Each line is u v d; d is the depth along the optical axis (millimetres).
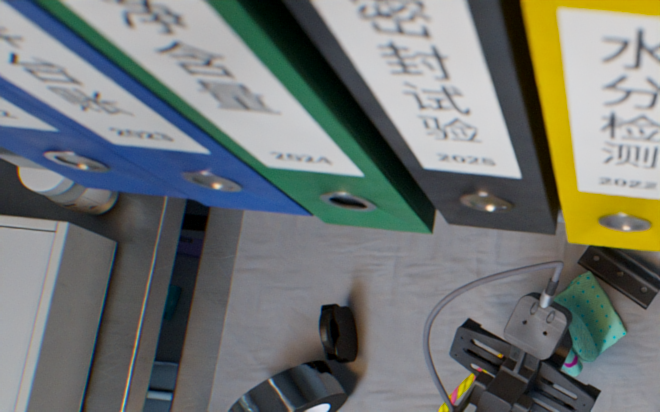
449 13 242
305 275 973
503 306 968
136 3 240
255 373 952
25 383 787
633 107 287
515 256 979
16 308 802
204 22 248
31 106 363
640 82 266
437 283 972
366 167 377
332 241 980
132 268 902
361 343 959
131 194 917
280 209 490
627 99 281
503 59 269
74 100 338
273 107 313
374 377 952
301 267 974
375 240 981
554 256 979
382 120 335
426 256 978
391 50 270
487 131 335
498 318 966
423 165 388
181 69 286
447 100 307
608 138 319
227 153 390
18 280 807
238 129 342
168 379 1495
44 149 428
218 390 948
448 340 960
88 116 357
